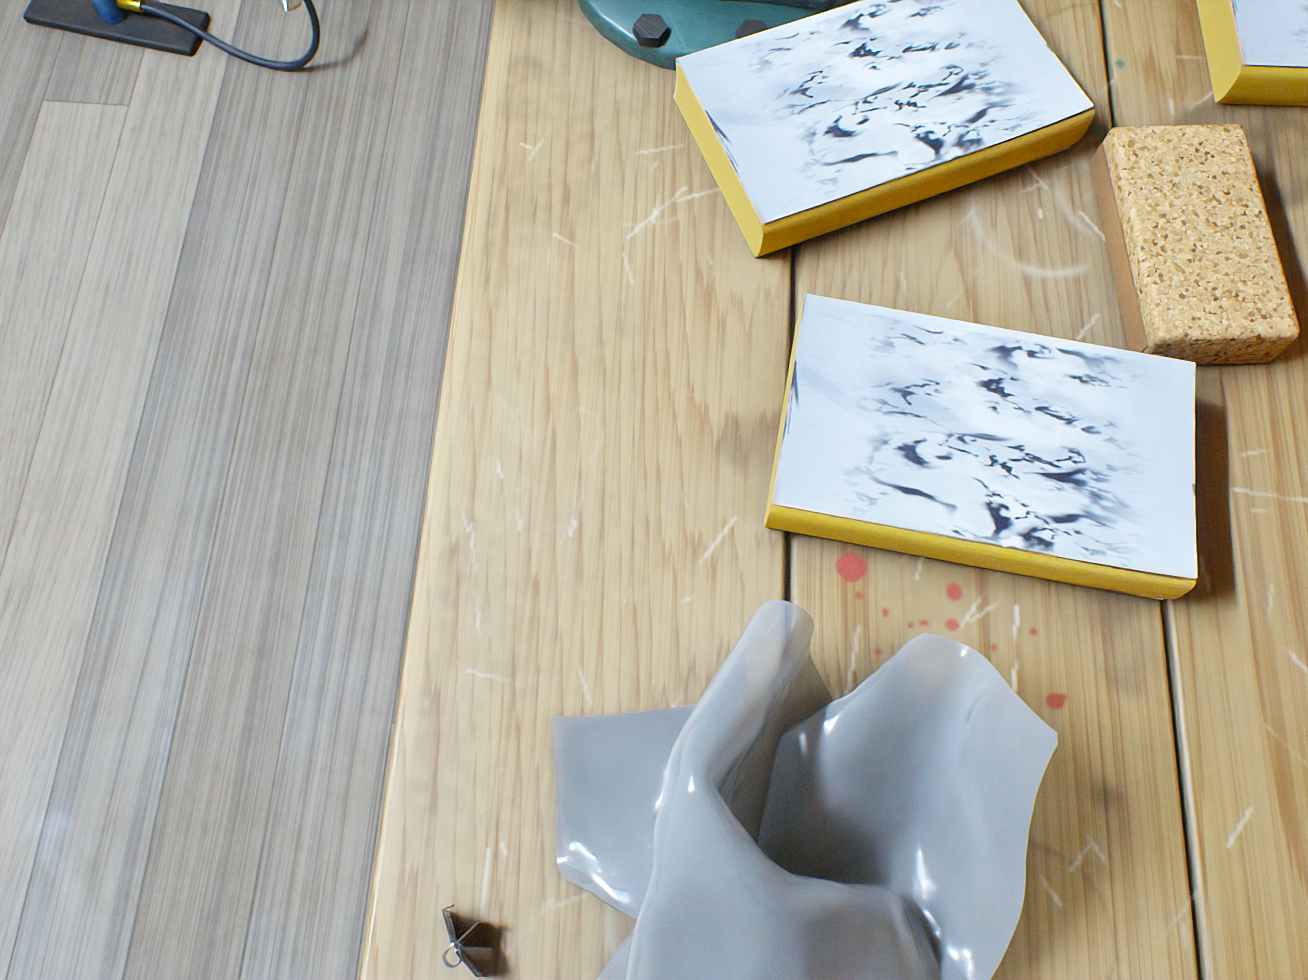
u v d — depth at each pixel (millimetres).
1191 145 562
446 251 1550
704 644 502
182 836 1278
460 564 514
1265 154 597
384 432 1454
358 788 1298
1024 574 506
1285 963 458
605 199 583
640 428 538
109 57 1660
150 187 1581
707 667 498
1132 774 484
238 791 1295
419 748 485
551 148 594
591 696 493
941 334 525
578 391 545
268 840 1277
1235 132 565
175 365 1484
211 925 1245
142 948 1236
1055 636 505
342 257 1545
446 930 459
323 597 1377
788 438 504
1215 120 605
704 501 526
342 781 1301
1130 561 485
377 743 1316
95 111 1626
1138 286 543
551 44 618
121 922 1245
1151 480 499
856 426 507
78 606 1370
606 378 547
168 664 1346
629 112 603
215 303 1518
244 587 1380
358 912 1251
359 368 1486
